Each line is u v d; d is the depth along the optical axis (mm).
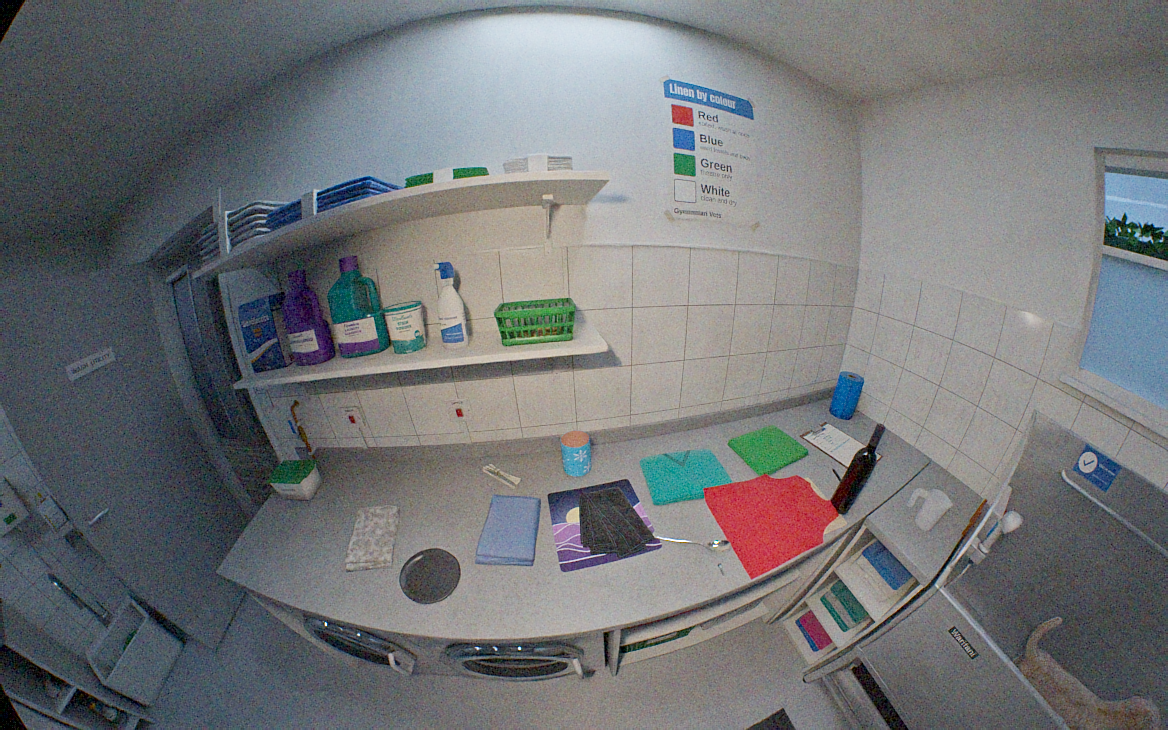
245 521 830
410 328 640
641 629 714
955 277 568
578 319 894
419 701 563
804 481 775
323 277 664
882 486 669
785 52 579
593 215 792
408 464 907
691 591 512
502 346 695
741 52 621
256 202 334
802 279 1004
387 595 444
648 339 965
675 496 773
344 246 653
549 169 532
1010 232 285
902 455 773
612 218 805
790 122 754
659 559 603
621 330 935
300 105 402
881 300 956
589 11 510
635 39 578
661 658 877
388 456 903
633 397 1035
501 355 643
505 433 988
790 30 450
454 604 467
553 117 658
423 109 561
